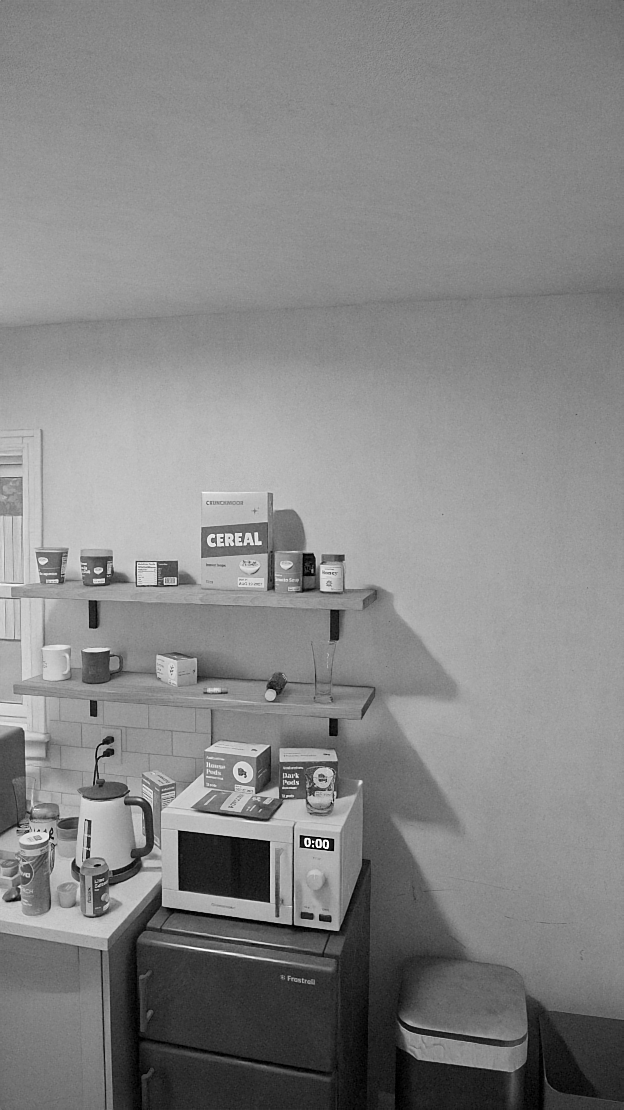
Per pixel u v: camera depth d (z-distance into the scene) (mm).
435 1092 1716
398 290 1871
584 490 1899
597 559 1901
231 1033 1609
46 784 2304
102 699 1974
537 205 1342
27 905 1638
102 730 2241
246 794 1825
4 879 1761
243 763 1863
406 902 2070
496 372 1932
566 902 1968
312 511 2067
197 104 1017
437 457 1980
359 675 2063
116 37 868
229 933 1676
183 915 1750
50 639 2282
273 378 2071
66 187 1281
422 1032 1714
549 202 1328
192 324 2117
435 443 1979
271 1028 1586
